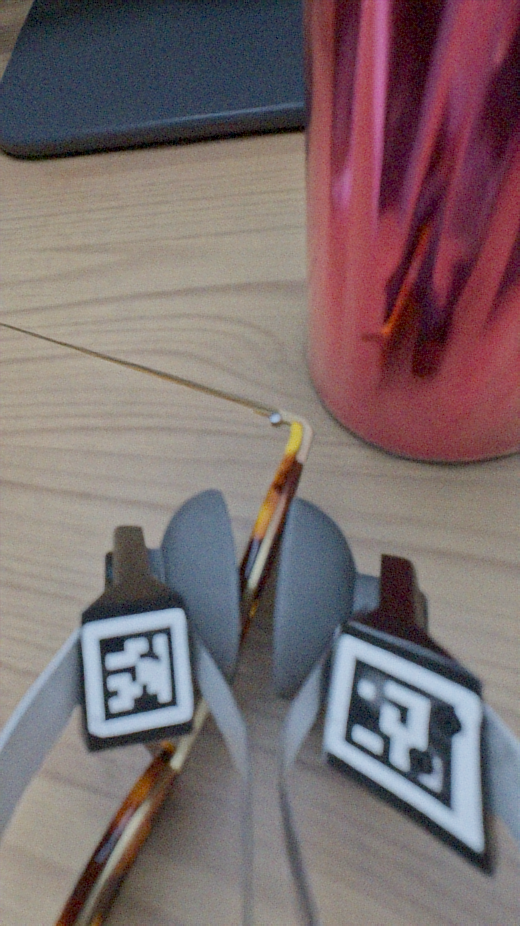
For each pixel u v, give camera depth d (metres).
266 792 0.147
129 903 0.144
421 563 0.162
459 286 0.116
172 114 0.268
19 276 0.263
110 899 0.143
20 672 0.177
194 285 0.232
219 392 0.165
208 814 0.148
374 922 0.134
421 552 0.163
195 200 0.255
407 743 0.098
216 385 0.207
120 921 0.144
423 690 0.097
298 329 0.209
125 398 0.215
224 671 0.125
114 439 0.208
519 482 0.165
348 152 0.111
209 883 0.142
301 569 0.122
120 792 0.155
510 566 0.156
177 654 0.111
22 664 0.178
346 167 0.114
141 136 0.275
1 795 0.084
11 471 0.213
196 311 0.225
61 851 0.153
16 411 0.226
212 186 0.256
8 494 0.209
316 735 0.149
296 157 0.251
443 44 0.085
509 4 0.078
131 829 0.113
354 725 0.103
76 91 0.299
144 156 0.279
